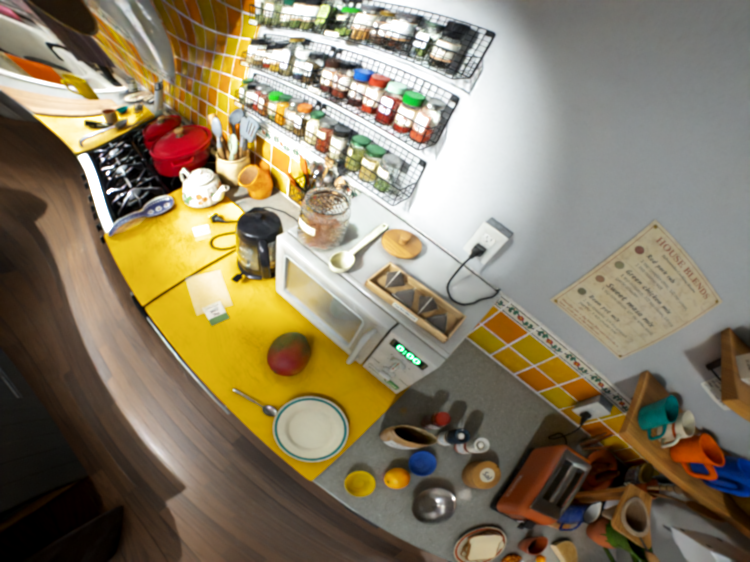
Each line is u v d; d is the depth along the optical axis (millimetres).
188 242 1024
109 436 1195
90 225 1846
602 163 523
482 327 1034
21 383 1093
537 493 695
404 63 621
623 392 819
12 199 1735
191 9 819
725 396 378
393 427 753
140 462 1200
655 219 511
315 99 843
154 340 1638
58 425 1124
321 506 1414
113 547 961
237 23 737
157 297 899
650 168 459
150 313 863
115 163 1133
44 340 1303
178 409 1482
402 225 906
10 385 1062
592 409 876
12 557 947
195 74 1093
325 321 941
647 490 835
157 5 931
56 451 980
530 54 450
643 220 534
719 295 471
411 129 657
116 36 1367
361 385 931
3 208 1678
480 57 507
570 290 749
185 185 1033
